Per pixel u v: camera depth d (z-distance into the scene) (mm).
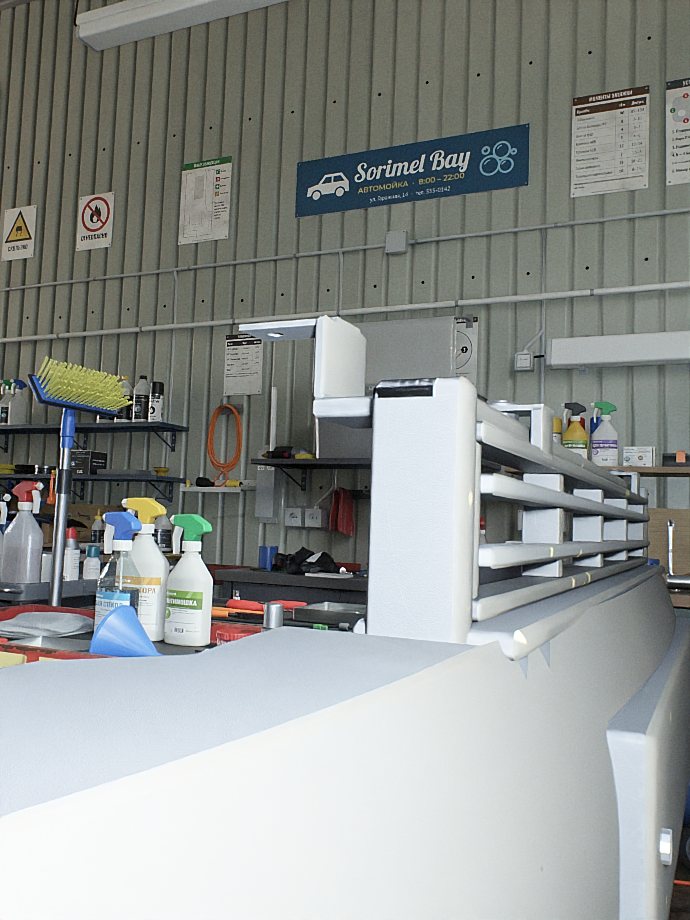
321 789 167
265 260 3908
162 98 4283
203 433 3989
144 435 4130
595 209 3293
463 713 220
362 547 3580
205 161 4124
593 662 344
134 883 132
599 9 3364
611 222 3262
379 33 3780
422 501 271
